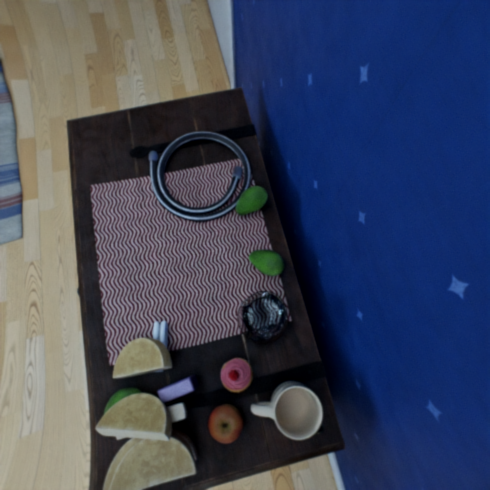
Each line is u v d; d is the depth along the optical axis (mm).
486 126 233
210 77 1541
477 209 253
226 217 771
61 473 1043
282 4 587
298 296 714
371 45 344
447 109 261
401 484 539
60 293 1216
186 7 1682
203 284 720
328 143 518
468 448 345
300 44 541
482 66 232
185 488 602
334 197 543
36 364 1138
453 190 273
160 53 1587
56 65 1553
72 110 1477
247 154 827
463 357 308
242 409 644
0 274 1237
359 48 368
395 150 343
